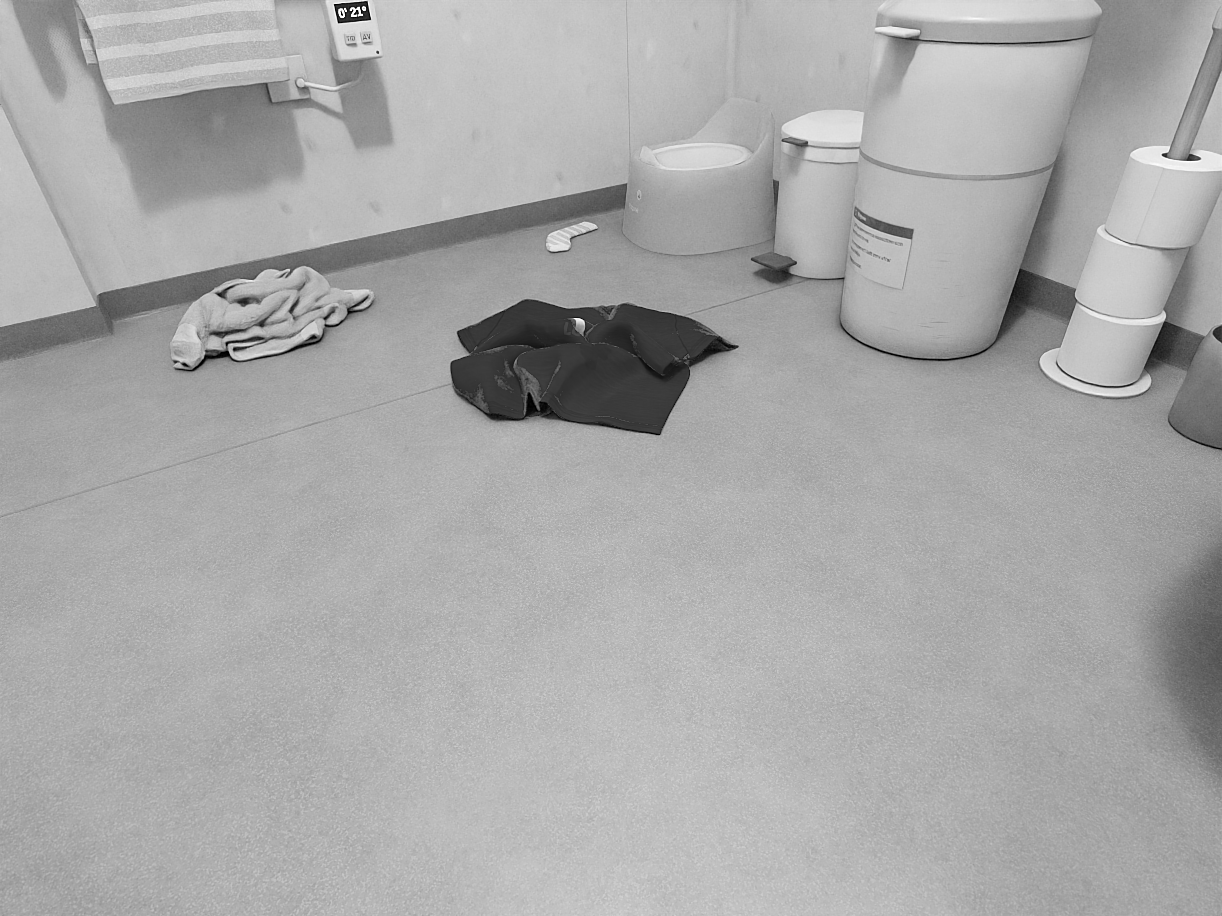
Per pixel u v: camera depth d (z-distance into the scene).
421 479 0.939
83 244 1.282
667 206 1.480
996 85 0.892
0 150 1.116
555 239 1.598
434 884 0.542
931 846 0.549
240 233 1.396
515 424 1.033
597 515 0.870
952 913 0.512
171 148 1.275
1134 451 0.929
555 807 0.586
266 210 1.398
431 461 0.970
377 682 0.689
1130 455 0.923
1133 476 0.889
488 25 1.424
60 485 0.959
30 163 1.154
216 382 1.164
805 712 0.646
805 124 1.289
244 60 1.176
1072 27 0.863
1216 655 0.676
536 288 1.410
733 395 1.072
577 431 1.013
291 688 0.687
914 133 0.964
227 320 1.209
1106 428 0.971
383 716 0.659
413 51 1.383
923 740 0.620
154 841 0.574
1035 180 0.979
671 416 1.034
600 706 0.659
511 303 1.359
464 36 1.413
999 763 0.600
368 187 1.467
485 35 1.430
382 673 0.698
